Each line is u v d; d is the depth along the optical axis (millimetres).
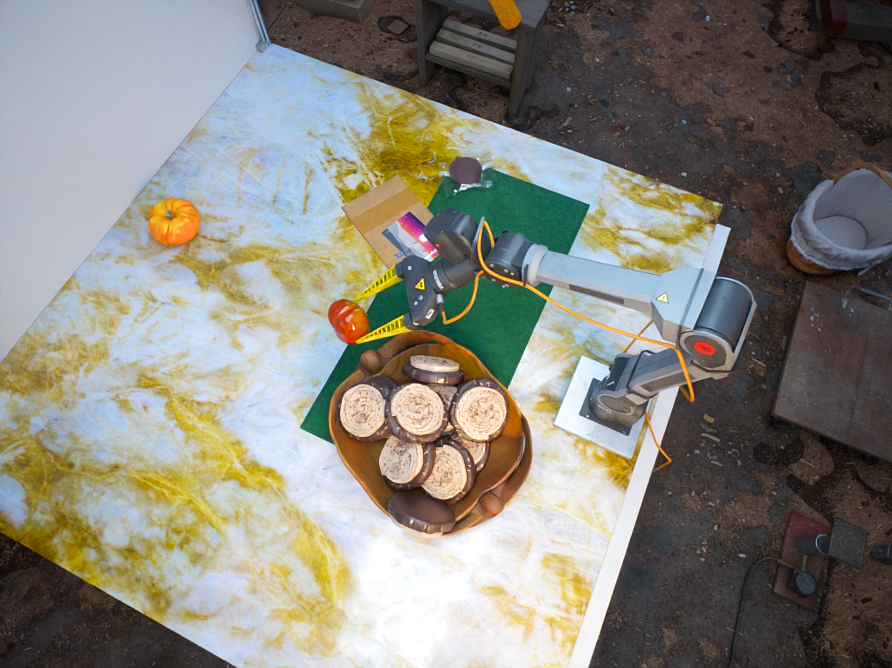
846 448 1899
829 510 1821
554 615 926
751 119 2448
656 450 1033
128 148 1172
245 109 1341
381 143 1302
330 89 1365
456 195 1242
